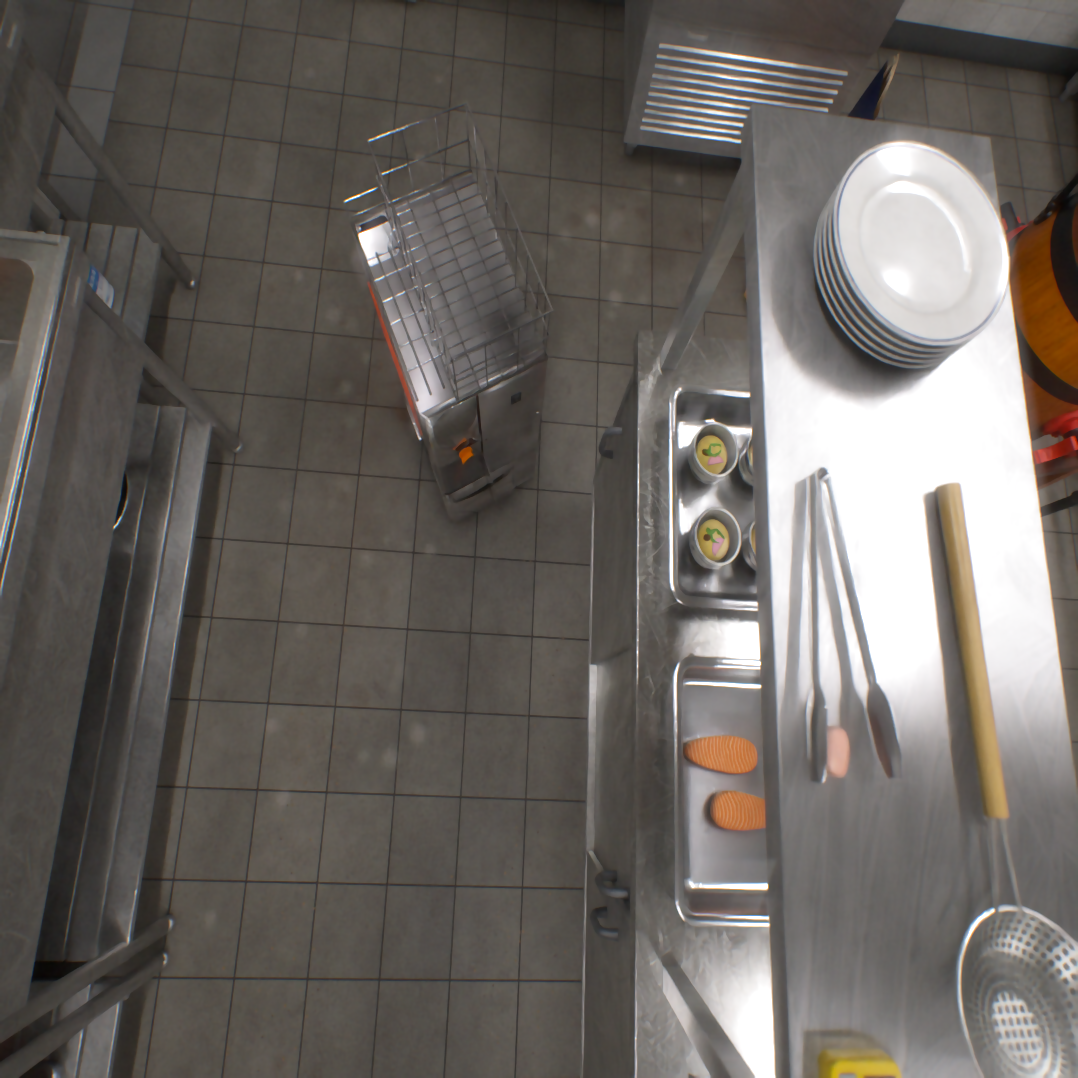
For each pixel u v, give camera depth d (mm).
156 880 1581
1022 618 559
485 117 2149
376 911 1620
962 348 611
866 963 486
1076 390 1326
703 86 1839
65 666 1133
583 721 1773
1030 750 535
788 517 555
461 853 1669
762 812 920
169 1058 1508
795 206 624
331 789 1667
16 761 1030
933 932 496
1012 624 557
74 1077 1317
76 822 1413
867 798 512
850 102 2335
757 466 585
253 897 1596
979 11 2270
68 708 1146
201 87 2055
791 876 493
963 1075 477
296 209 2002
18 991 1057
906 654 541
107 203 1937
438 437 1268
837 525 548
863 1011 478
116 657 1495
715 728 959
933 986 488
